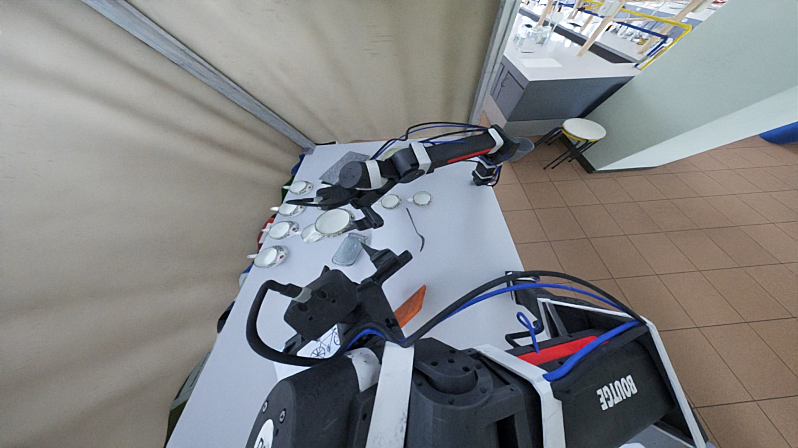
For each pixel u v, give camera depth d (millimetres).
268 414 112
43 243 292
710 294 1074
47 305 283
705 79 922
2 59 278
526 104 1522
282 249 583
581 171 1685
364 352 149
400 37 500
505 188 1575
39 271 280
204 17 422
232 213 564
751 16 777
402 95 691
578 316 231
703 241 1269
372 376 132
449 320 491
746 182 1582
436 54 544
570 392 124
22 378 260
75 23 346
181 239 450
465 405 105
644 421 141
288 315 147
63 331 293
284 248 592
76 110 331
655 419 146
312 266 581
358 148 933
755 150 1829
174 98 463
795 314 1011
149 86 423
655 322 997
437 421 102
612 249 1243
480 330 478
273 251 606
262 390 416
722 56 863
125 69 391
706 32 902
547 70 1360
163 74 457
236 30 442
